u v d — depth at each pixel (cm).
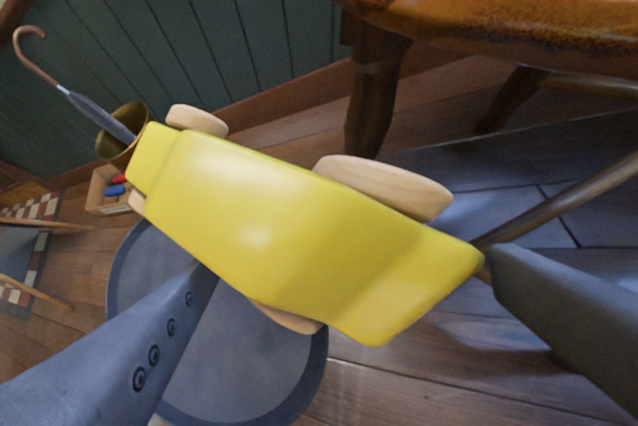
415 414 44.0
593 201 40.9
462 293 45.9
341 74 67.7
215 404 29.4
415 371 45.9
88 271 123.0
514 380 39.3
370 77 24.9
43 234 173.9
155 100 89.1
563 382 36.7
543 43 7.3
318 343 24.8
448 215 50.9
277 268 5.6
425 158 56.7
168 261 42.3
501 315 42.3
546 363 38.1
